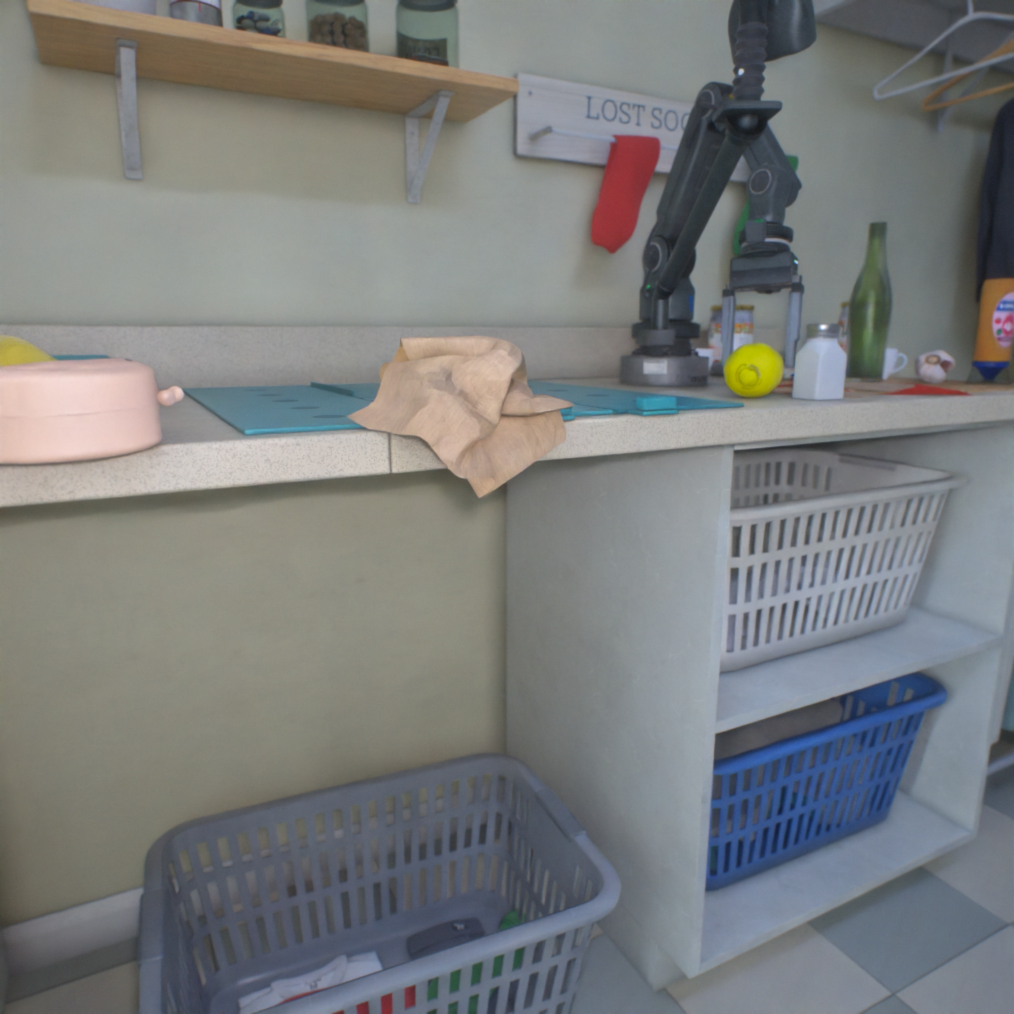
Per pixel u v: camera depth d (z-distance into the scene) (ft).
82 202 3.461
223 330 3.781
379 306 4.187
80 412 1.606
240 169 3.735
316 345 4.005
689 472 3.204
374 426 2.155
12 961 3.920
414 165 4.113
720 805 3.796
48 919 3.983
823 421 2.975
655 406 2.566
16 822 3.837
